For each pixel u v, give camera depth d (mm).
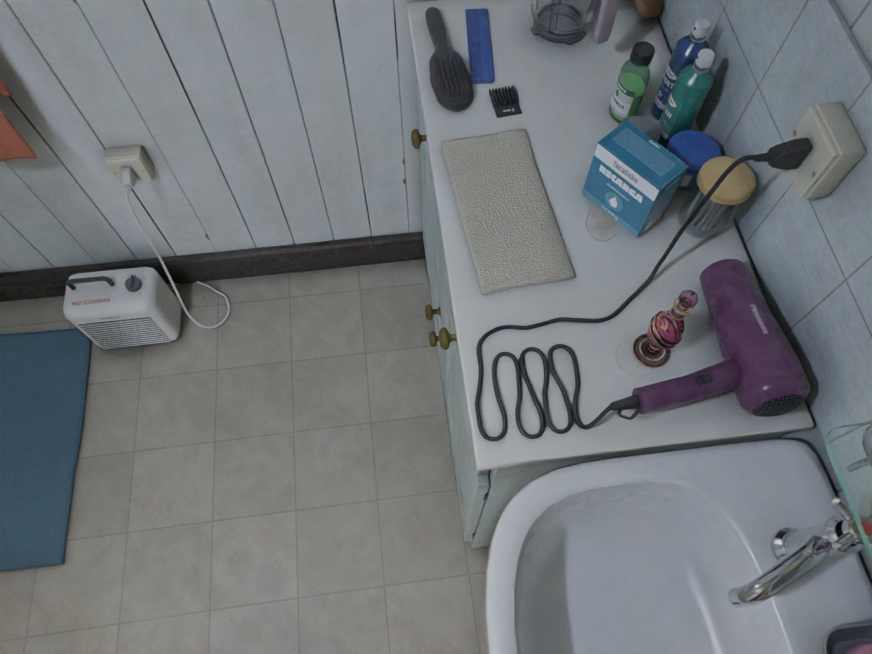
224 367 1768
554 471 816
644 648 856
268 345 1798
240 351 1789
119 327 1664
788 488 809
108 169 1463
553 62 1107
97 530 1583
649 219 924
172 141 1411
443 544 1574
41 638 1482
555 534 888
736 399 848
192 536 1578
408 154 1539
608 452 820
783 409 791
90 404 1720
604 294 913
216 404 1723
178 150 1437
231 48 1222
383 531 1586
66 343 1784
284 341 1803
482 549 1570
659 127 1002
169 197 1571
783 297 872
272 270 1876
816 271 799
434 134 1037
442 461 1661
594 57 1113
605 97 1073
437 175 1002
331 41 1236
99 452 1665
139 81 1264
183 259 1783
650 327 814
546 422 832
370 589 1529
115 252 1739
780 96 833
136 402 1723
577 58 1111
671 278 925
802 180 750
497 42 1126
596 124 1048
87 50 1192
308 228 1749
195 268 1818
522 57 1111
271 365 1772
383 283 1886
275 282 1884
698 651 852
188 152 1446
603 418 835
